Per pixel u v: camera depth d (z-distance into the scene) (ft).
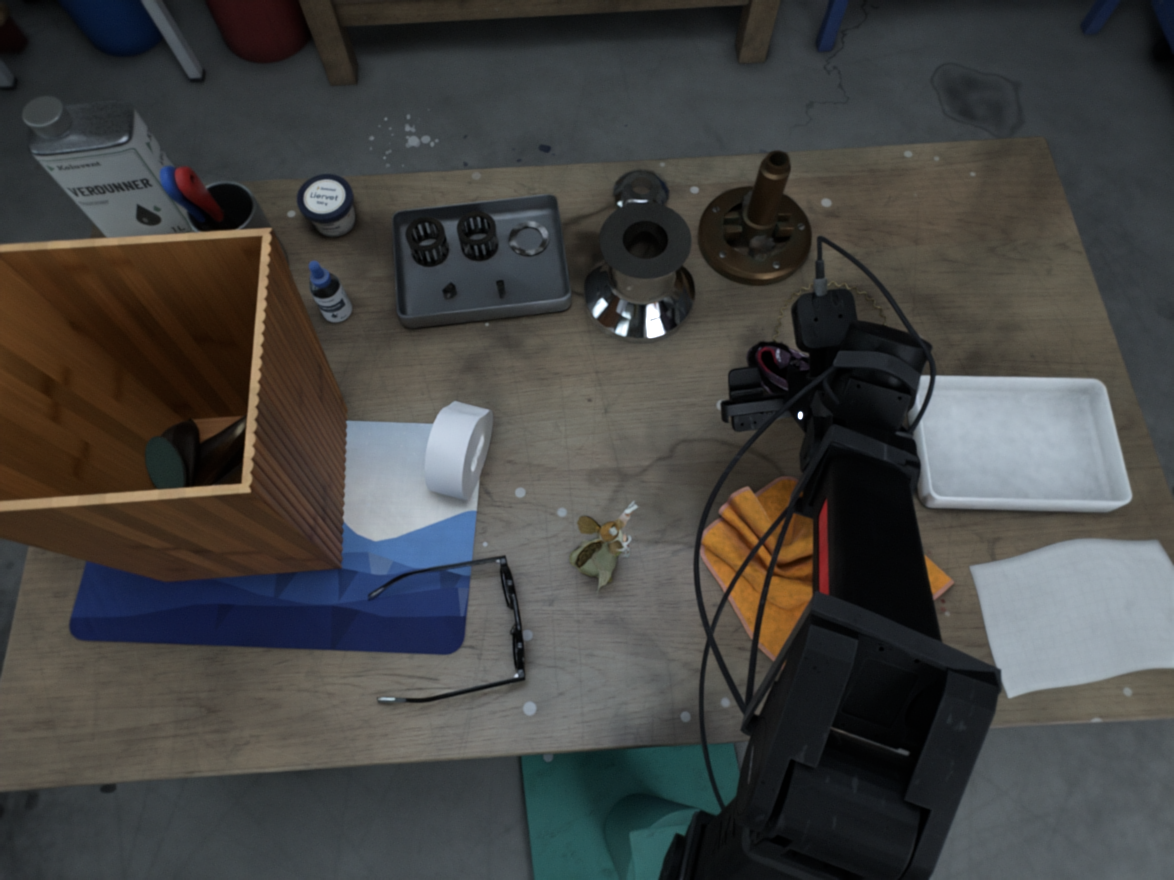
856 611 1.282
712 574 2.803
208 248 2.179
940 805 1.236
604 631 2.739
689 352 3.132
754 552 2.087
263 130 6.935
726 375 3.093
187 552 2.411
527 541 2.859
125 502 1.878
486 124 6.930
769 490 2.908
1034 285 3.222
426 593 2.790
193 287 2.319
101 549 2.294
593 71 7.136
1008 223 3.334
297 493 2.282
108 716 2.660
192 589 2.807
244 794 4.984
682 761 4.977
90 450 2.446
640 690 2.666
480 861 4.828
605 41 7.266
